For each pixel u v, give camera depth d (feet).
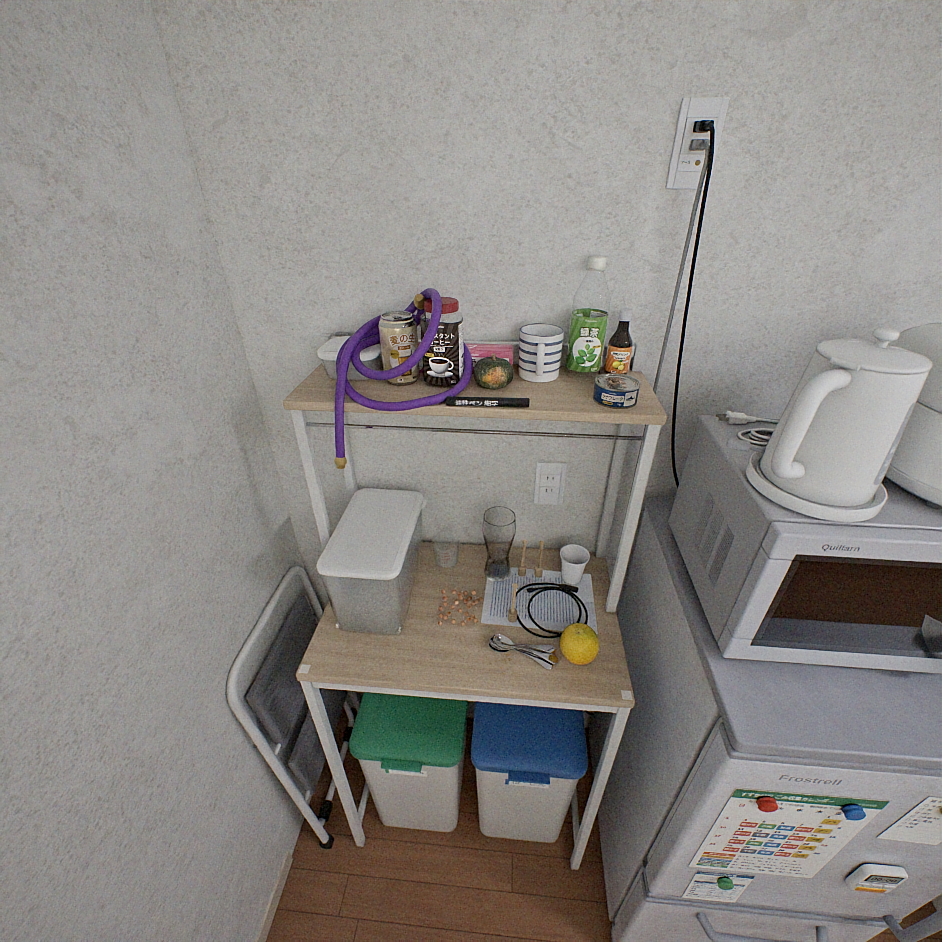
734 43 2.254
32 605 1.913
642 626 3.495
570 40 2.299
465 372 2.771
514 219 2.742
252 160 2.692
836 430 1.786
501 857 4.520
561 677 3.026
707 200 2.609
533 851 4.561
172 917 2.854
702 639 2.467
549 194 2.658
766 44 2.246
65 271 1.983
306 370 3.375
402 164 2.640
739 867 2.710
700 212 2.412
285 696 3.902
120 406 2.297
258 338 3.275
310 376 2.968
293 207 2.807
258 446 3.574
